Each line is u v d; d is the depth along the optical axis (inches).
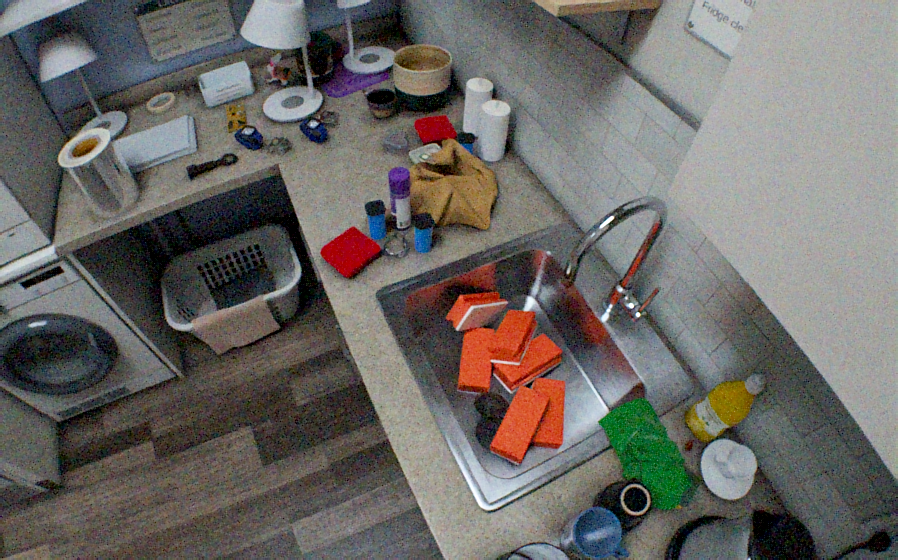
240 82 54.51
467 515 29.68
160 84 55.92
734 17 21.70
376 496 63.08
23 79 42.69
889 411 10.11
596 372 41.29
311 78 52.59
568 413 40.86
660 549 28.18
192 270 75.59
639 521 28.00
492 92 48.30
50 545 54.19
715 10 22.59
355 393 71.92
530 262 44.18
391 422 33.30
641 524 29.22
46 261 43.09
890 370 9.88
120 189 42.87
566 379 42.76
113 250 57.87
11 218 38.00
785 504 29.26
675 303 35.41
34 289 45.15
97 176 39.87
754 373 29.54
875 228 9.38
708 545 24.34
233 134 51.82
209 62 57.21
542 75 40.58
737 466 30.62
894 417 9.97
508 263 42.94
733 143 12.76
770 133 11.42
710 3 22.66
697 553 24.95
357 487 63.69
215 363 73.70
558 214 45.41
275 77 57.15
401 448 32.22
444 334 45.17
